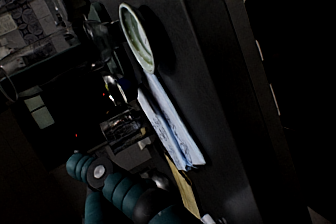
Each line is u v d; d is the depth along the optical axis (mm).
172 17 240
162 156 759
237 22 257
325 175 744
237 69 231
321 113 970
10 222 3762
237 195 306
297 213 318
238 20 257
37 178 3755
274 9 881
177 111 359
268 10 908
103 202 133
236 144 245
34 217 3837
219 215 439
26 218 3810
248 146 248
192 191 526
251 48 265
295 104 1076
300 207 318
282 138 294
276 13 903
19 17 3363
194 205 586
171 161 580
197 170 434
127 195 117
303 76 967
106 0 468
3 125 3527
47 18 3447
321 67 876
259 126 247
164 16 257
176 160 472
